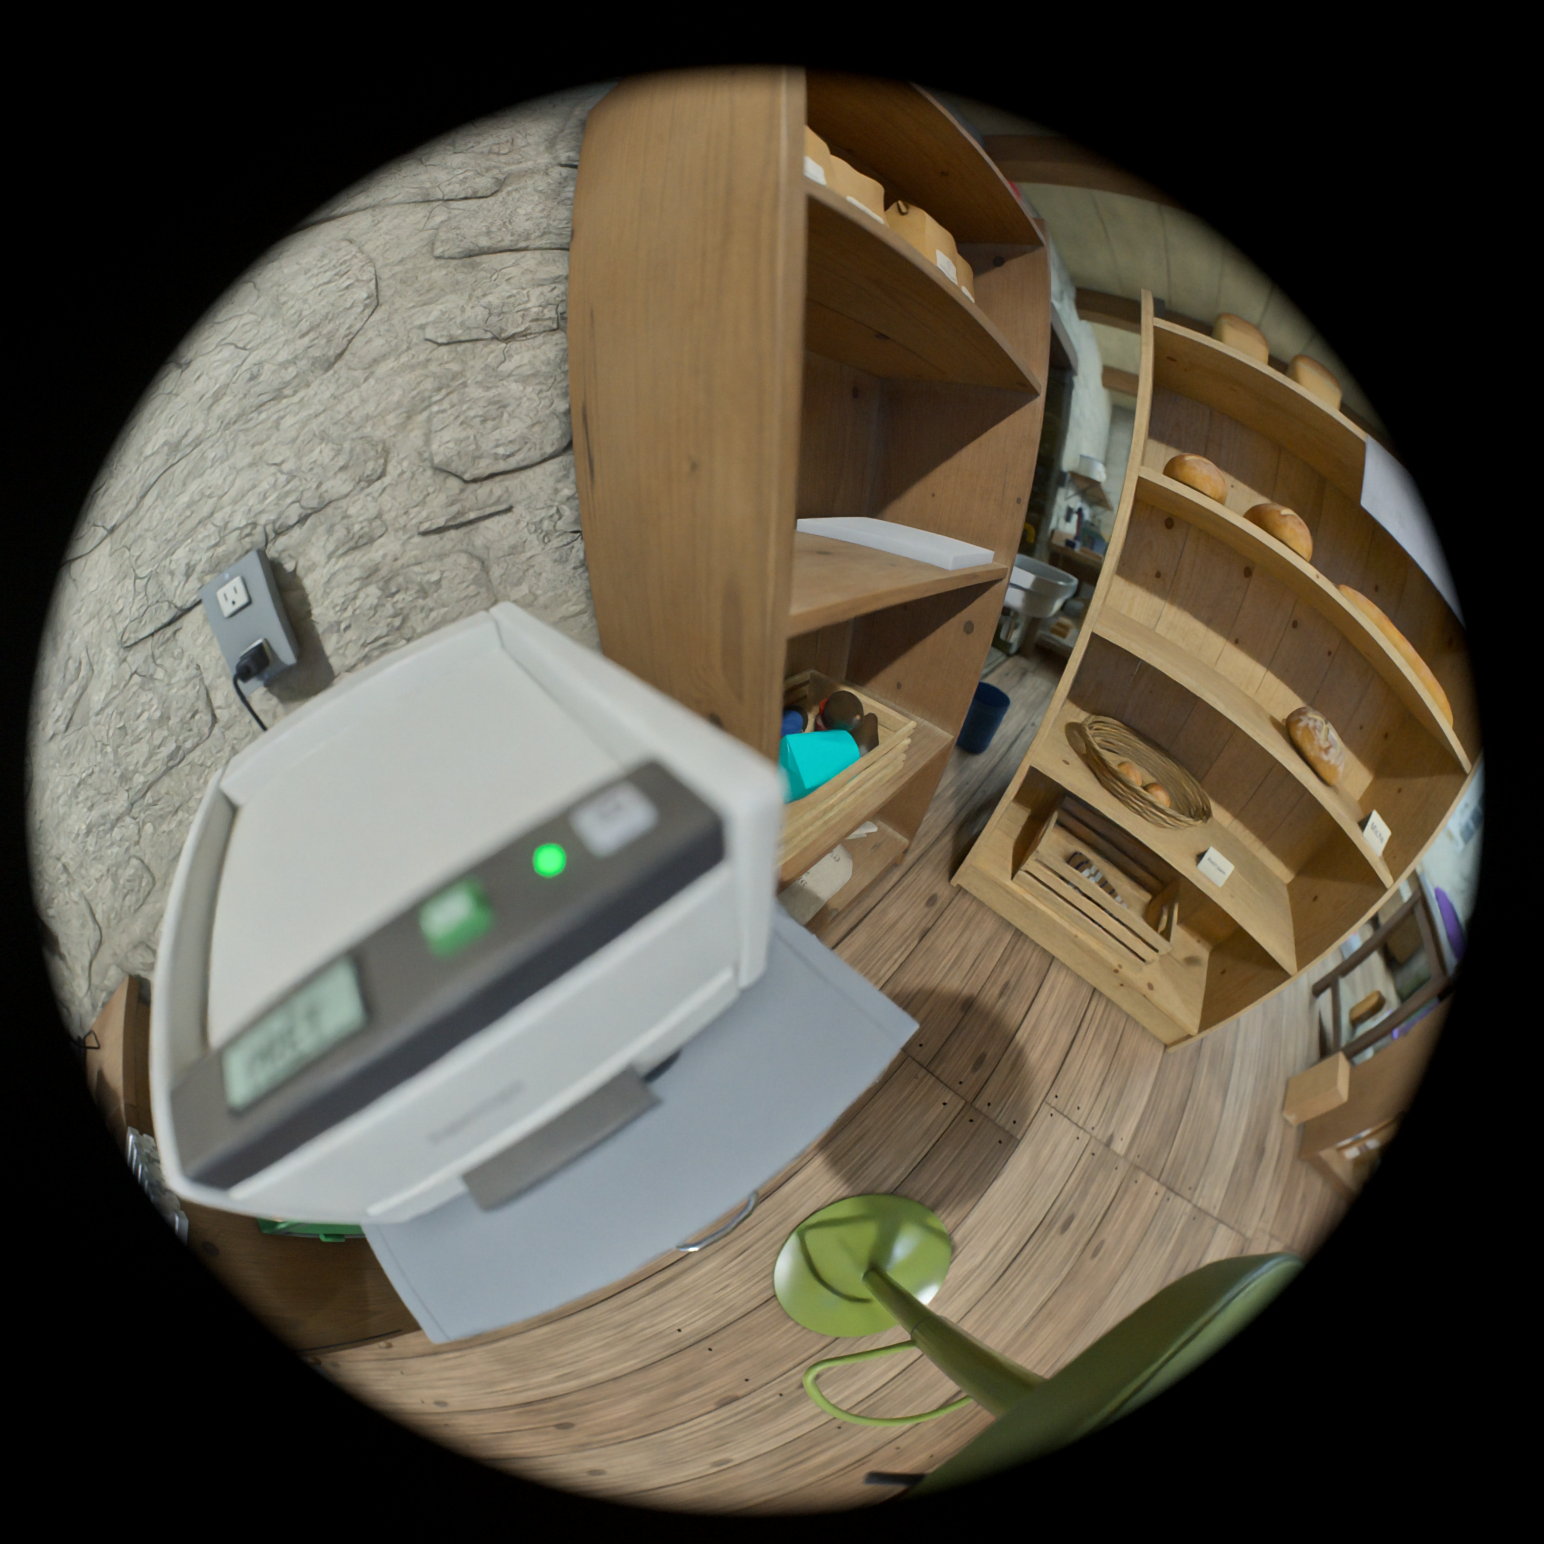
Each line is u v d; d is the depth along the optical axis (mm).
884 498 685
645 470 283
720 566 283
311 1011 64
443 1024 81
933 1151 624
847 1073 231
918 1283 373
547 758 197
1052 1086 686
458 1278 84
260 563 148
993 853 1068
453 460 268
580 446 332
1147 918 839
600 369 241
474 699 244
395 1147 77
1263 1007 592
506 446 298
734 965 222
